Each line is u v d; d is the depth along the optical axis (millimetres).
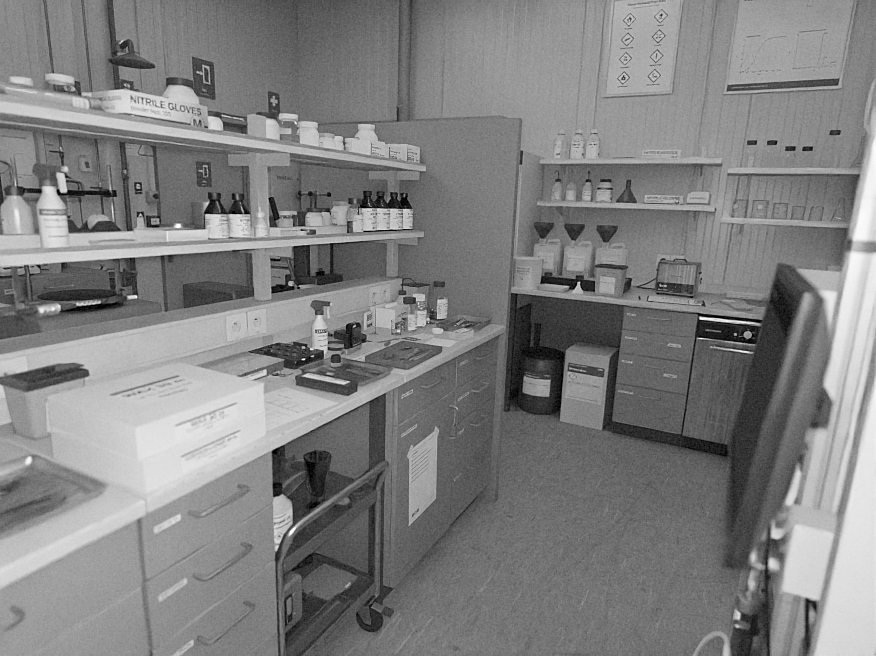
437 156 2561
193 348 1680
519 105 4224
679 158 3556
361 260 2863
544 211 4282
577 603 2077
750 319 3188
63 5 3328
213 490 1171
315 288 2302
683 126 3740
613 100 3913
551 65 4064
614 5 3797
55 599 905
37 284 2857
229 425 1173
